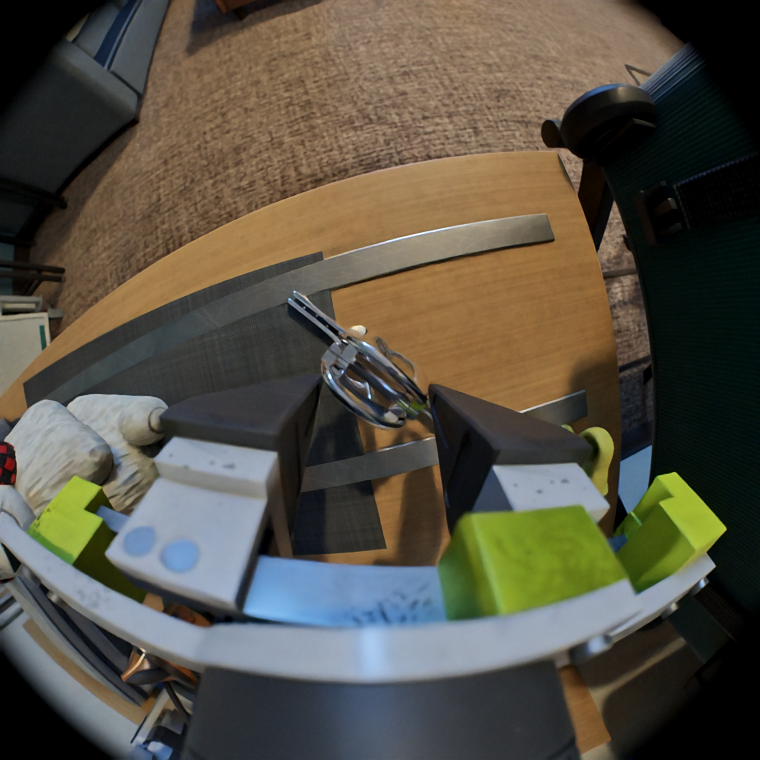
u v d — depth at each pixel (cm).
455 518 6.5
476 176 12.2
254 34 50.4
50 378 15.3
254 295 13.5
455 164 12.1
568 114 9.3
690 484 10.6
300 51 52.4
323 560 15.7
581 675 16.8
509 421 6.6
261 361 13.9
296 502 6.8
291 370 13.9
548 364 13.4
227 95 55.9
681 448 11.6
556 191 11.9
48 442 7.7
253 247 13.3
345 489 14.7
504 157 11.8
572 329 13.0
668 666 10.0
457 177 12.2
